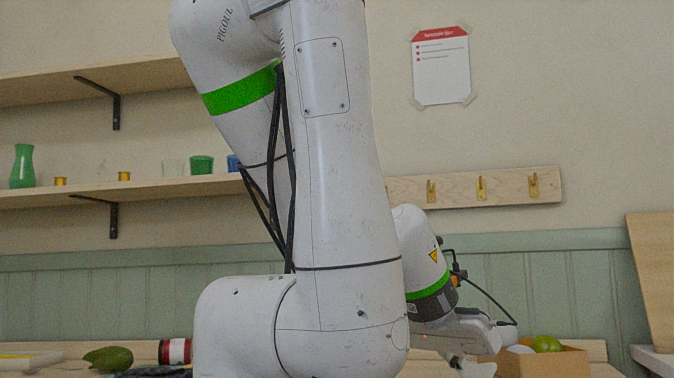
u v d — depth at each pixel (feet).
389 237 2.044
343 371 1.976
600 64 4.638
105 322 5.380
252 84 2.474
